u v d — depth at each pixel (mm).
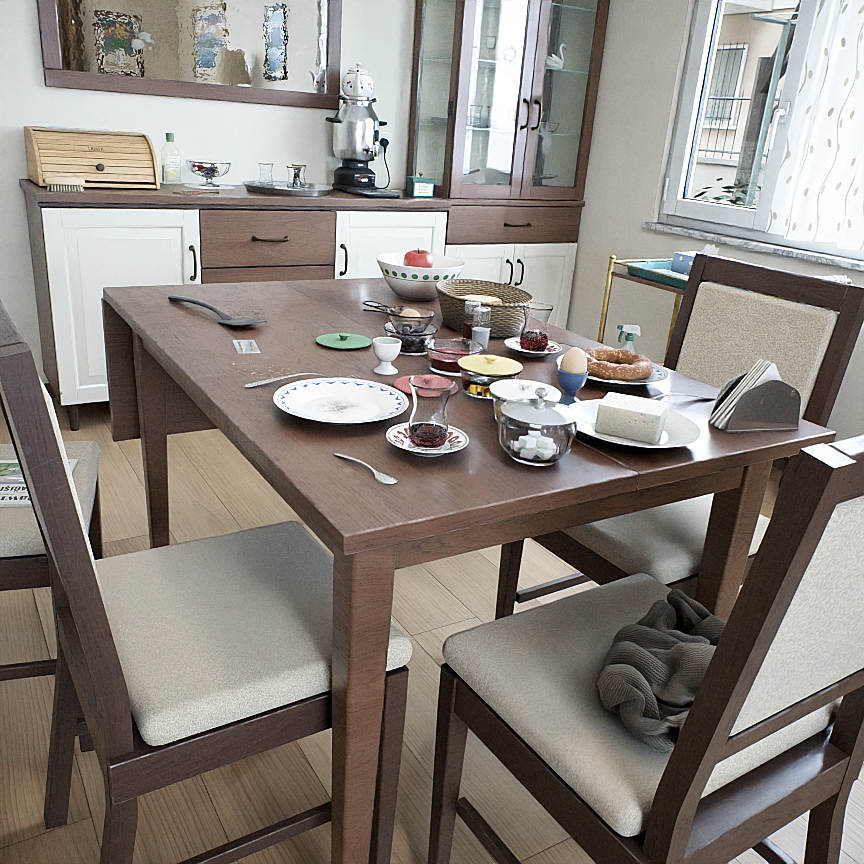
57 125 3031
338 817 1141
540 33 3471
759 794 1008
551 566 2353
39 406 804
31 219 2945
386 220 3336
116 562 1307
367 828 1153
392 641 1166
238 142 3384
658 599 1319
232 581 1279
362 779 1111
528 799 1534
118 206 2798
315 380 1287
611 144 3724
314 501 933
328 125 3554
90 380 2955
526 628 1216
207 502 2574
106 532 2353
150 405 1914
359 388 1283
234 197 2977
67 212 2724
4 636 1878
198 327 1612
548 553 2423
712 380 1756
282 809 1472
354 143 3392
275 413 1192
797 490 689
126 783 995
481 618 2081
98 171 2869
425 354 1547
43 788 1479
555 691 1085
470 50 3332
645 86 3512
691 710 824
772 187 3065
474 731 1154
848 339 1526
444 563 2325
